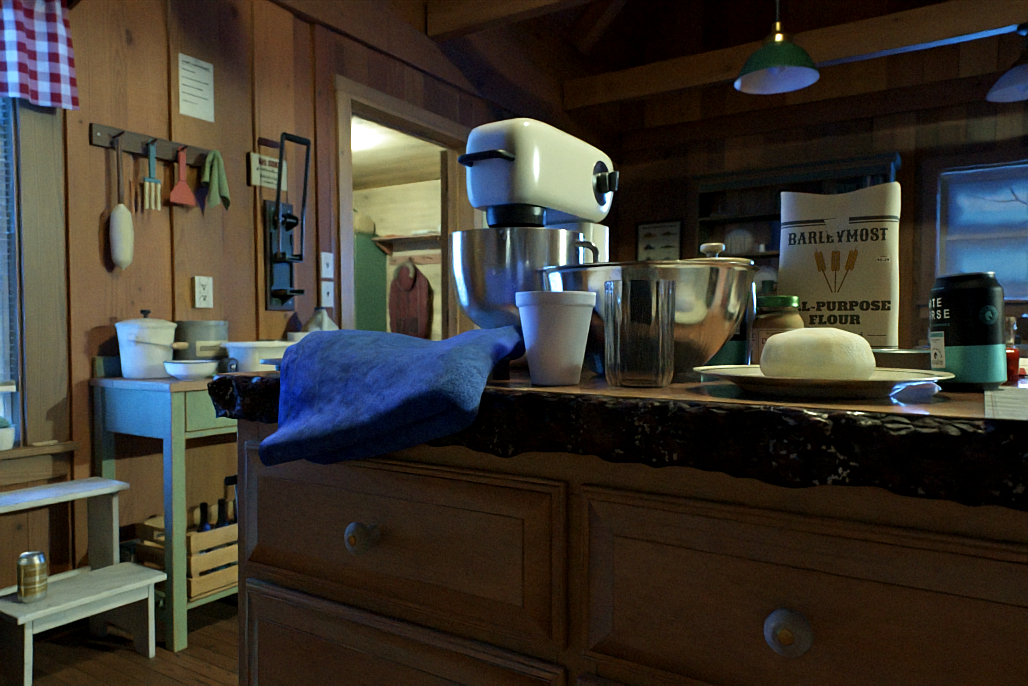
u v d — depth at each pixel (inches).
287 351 31.69
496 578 25.82
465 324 166.49
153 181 99.57
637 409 22.80
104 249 96.43
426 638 28.04
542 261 38.13
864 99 192.05
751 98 208.48
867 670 19.45
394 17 142.15
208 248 109.18
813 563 20.17
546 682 25.09
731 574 21.31
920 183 186.64
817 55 162.51
